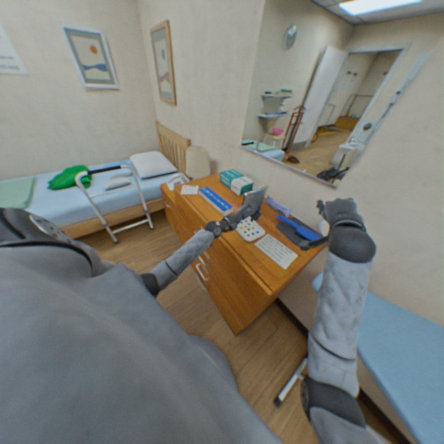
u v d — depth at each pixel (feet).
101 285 0.523
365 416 2.789
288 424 2.680
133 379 0.213
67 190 4.732
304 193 2.437
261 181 3.085
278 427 2.651
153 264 4.857
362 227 1.060
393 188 1.619
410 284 1.774
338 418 0.737
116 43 4.915
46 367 0.200
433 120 1.292
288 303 3.734
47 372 0.196
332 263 0.963
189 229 3.335
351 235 0.911
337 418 0.735
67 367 0.203
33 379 0.191
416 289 1.747
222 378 0.379
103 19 4.518
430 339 1.354
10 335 0.222
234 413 0.334
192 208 2.698
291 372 3.172
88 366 0.207
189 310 3.934
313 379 0.920
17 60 4.113
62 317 0.257
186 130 4.932
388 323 1.432
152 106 6.430
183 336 0.437
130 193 4.885
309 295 3.093
